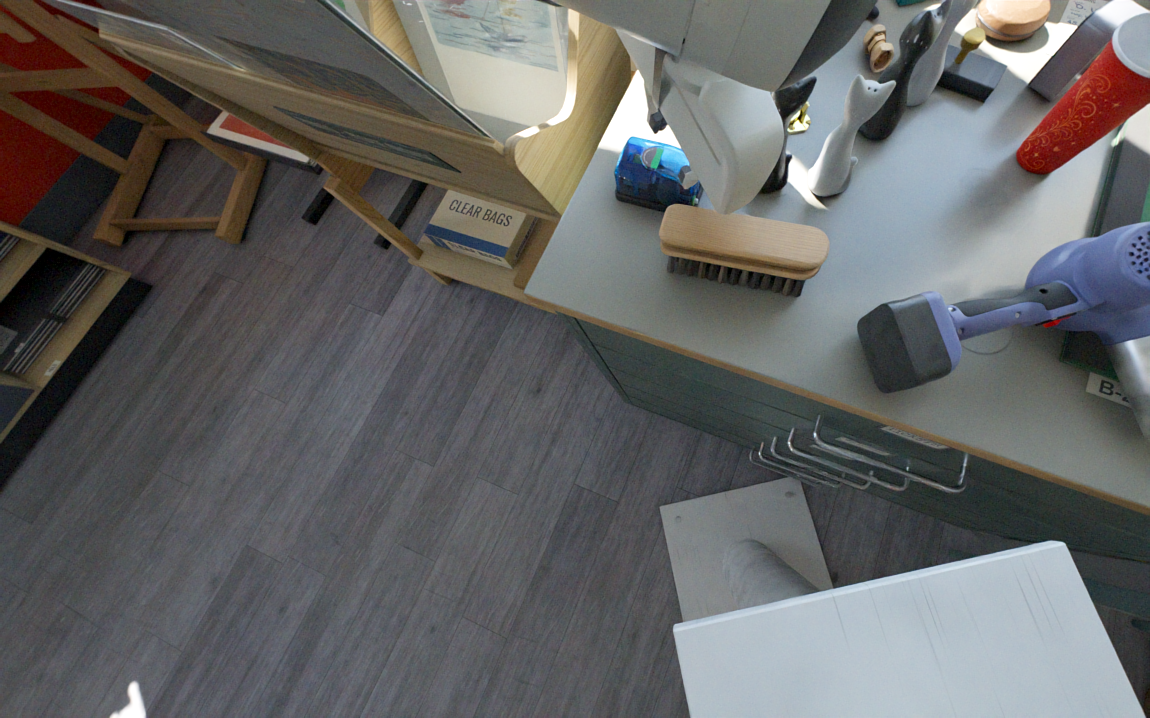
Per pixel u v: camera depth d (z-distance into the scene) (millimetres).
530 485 1111
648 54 286
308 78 459
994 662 268
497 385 1195
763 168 277
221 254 1390
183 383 1268
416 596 1055
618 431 1134
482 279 1114
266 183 1461
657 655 982
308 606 1067
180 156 1524
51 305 1195
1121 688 260
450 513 1106
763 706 270
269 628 1059
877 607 281
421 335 1256
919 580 283
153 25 452
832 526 1032
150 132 1488
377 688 1005
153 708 1028
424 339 1251
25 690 1060
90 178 1444
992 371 353
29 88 1129
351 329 1278
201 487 1174
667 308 390
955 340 291
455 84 710
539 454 1132
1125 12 361
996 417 343
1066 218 387
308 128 704
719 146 277
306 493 1148
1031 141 387
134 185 1447
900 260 387
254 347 1285
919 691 266
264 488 1160
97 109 1410
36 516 1185
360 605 1059
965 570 283
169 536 1142
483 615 1032
